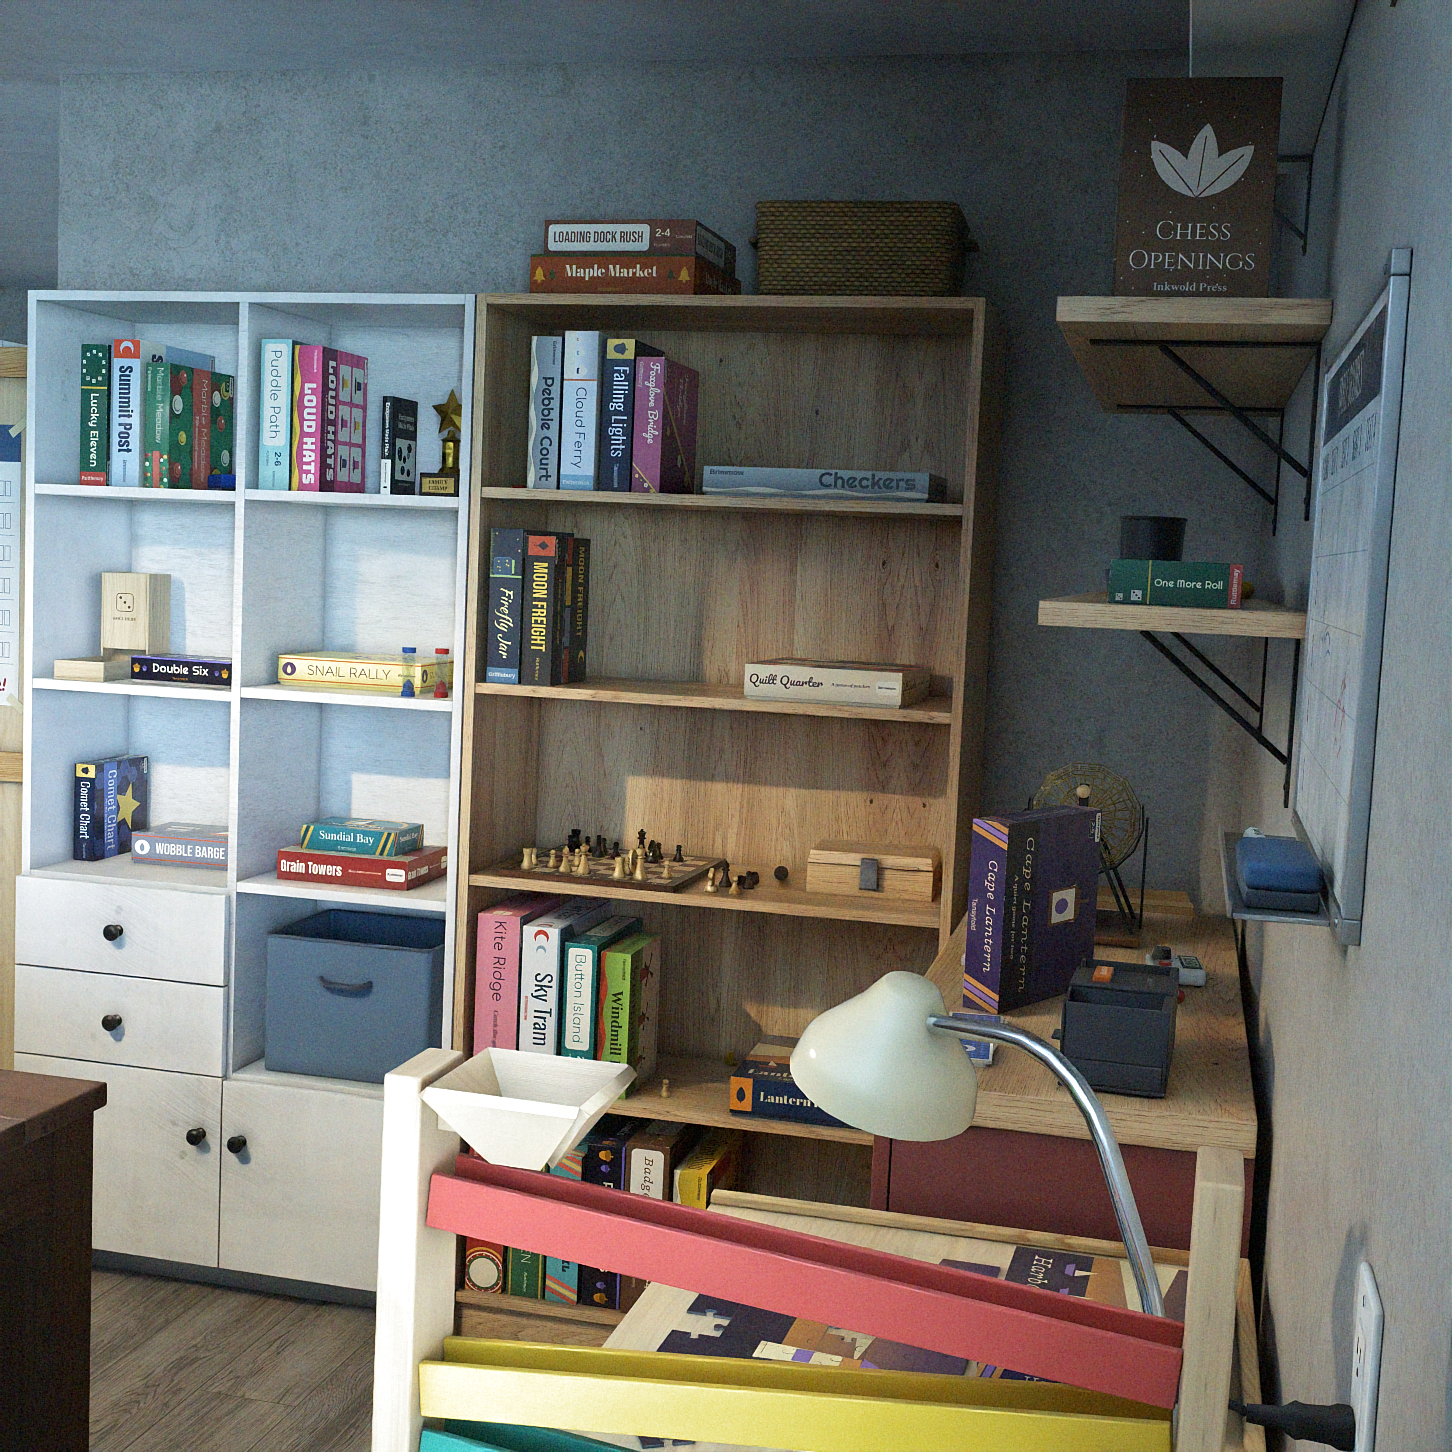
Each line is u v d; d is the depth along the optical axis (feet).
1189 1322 2.322
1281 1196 5.394
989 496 10.408
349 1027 11.030
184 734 12.231
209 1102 11.096
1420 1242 2.609
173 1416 9.756
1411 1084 2.808
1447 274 3.019
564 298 10.186
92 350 11.072
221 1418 9.757
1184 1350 2.330
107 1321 10.887
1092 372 7.408
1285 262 9.572
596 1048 10.646
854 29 10.356
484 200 11.533
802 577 11.129
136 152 12.102
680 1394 2.534
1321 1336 3.936
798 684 10.101
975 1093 3.813
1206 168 5.935
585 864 10.558
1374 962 3.410
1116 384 7.839
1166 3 9.633
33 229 18.665
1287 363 6.803
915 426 10.893
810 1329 5.241
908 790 11.066
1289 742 6.281
